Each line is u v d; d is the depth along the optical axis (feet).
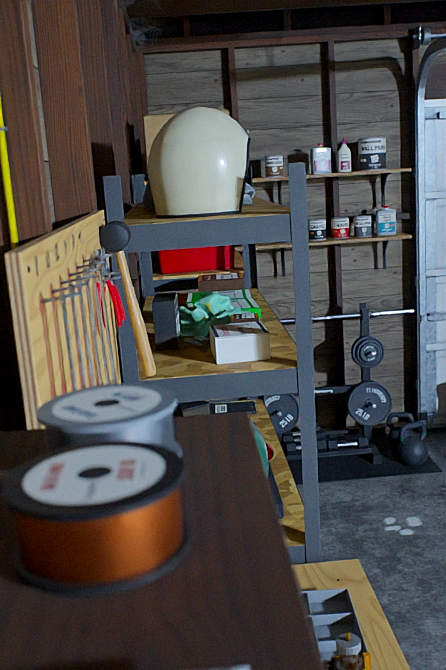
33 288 2.551
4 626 1.156
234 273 9.295
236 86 14.713
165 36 14.707
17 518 1.287
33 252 2.599
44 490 1.294
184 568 1.291
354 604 5.384
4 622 1.167
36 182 3.211
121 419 1.648
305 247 5.482
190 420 2.058
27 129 3.162
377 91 15.170
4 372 3.385
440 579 10.626
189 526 1.443
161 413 1.680
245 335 5.923
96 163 7.078
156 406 1.723
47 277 2.829
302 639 1.075
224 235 5.439
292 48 14.893
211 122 5.674
